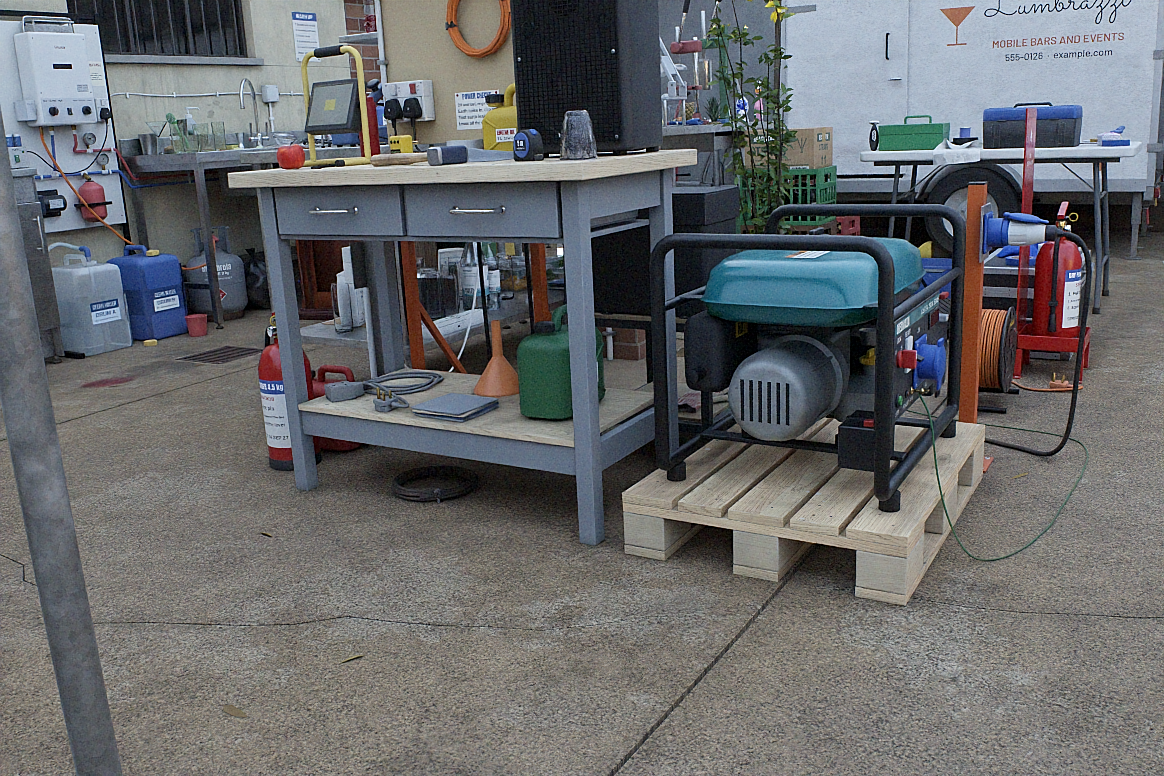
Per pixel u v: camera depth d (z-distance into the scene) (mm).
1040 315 3555
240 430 3426
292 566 2313
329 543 2434
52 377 4384
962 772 1472
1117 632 1834
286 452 2971
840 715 1632
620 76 2217
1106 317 4507
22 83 4801
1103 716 1584
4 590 2252
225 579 2260
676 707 1680
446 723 1667
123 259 5051
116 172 5277
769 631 1913
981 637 1847
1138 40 5762
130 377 4299
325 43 6567
